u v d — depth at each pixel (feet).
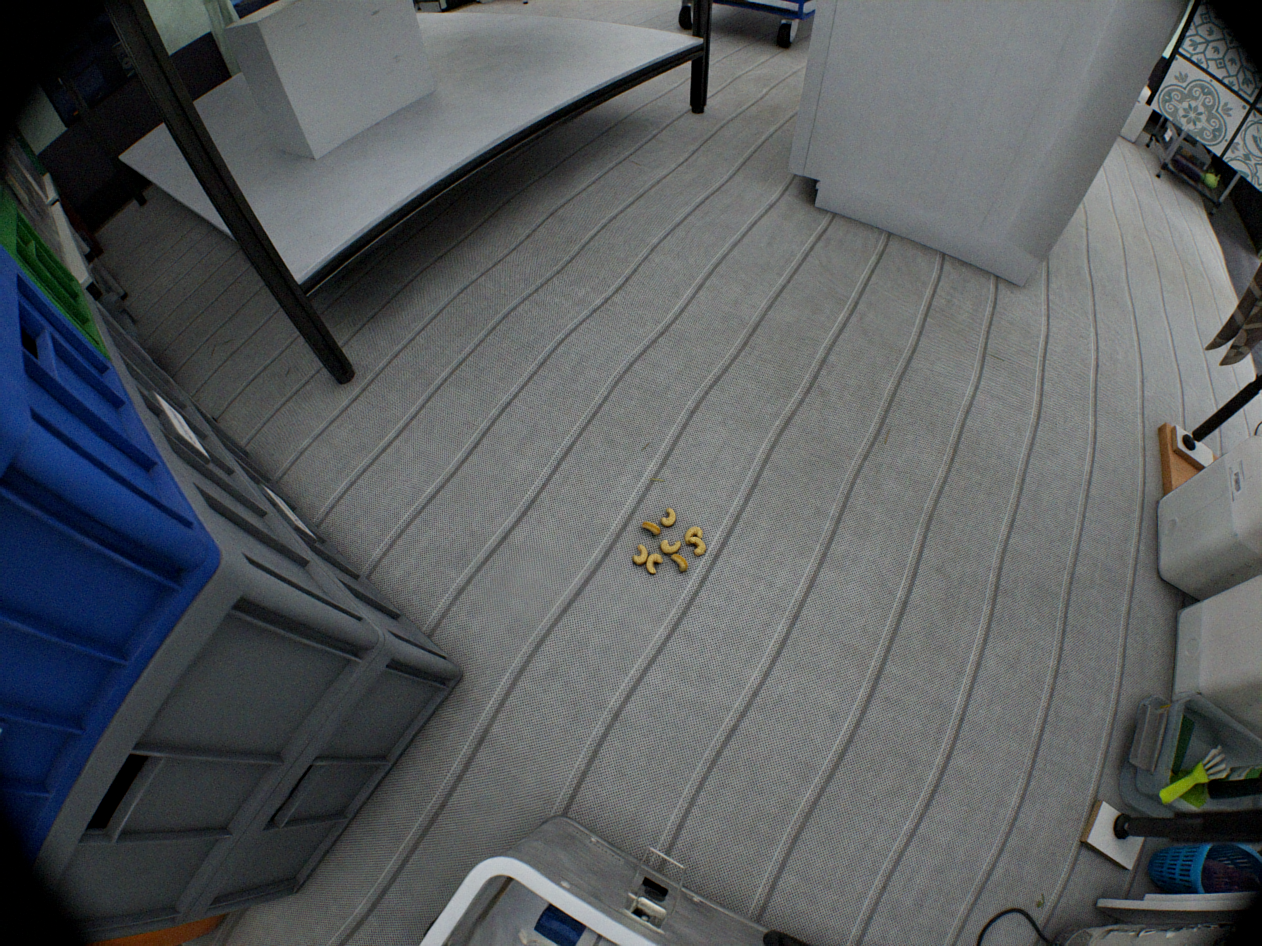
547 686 2.001
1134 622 2.018
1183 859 1.245
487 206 3.543
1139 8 1.344
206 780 0.930
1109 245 3.560
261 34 1.914
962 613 2.102
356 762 1.543
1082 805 1.642
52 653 0.499
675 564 2.243
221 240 3.670
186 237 3.803
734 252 3.219
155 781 0.773
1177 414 2.648
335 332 2.966
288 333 2.990
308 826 1.467
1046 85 2.012
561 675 2.022
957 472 2.442
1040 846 1.587
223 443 2.031
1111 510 2.320
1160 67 4.956
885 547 2.261
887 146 2.864
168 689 0.729
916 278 3.139
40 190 2.160
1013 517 2.316
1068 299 3.130
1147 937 0.927
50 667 0.498
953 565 2.210
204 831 0.959
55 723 0.503
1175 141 4.296
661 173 3.704
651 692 1.990
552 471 2.464
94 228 4.355
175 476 0.862
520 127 2.762
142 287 3.478
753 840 1.711
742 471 2.455
